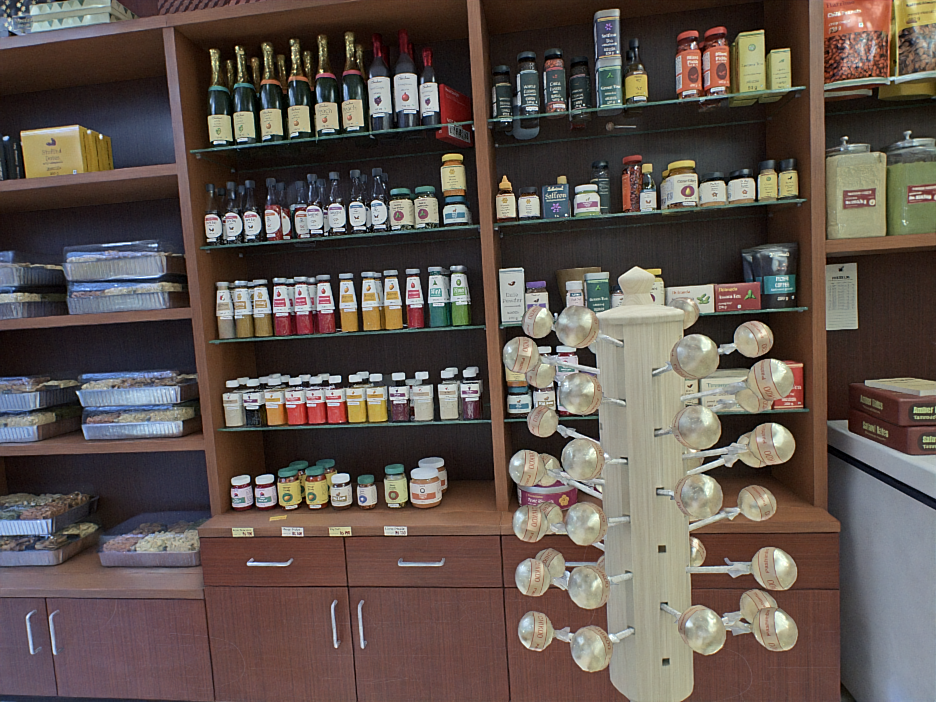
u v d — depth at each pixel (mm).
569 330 353
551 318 480
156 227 2193
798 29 1622
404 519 1770
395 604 1750
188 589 1835
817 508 1658
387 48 1863
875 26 1590
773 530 1582
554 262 2014
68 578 1970
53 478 2351
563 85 1700
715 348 336
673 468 411
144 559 2016
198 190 1877
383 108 1771
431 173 2041
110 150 2036
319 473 1899
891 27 1717
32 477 2364
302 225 1908
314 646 1798
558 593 1681
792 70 1672
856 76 1601
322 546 1763
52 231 2251
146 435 1972
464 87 1999
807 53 1576
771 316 1917
